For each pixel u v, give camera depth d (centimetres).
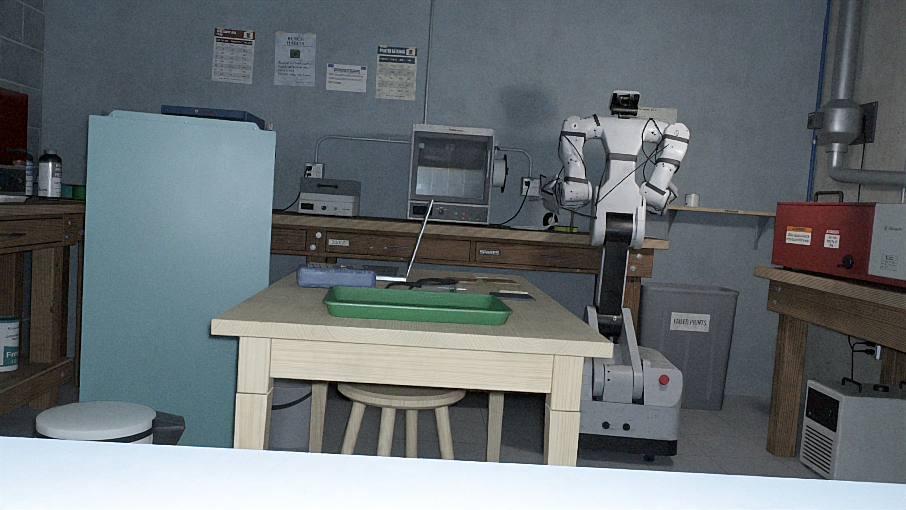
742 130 423.7
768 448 330.3
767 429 366.2
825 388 300.0
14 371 302.3
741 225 427.7
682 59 419.5
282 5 408.6
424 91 415.0
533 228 376.8
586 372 305.3
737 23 419.2
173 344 211.4
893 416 288.7
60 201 317.9
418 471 35.6
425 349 137.1
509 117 418.0
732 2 418.3
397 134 416.2
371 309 140.7
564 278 425.8
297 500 31.3
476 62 415.0
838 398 290.3
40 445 35.6
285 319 134.9
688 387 393.5
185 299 211.3
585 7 415.2
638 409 299.6
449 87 415.4
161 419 182.2
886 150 362.2
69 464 33.5
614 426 300.5
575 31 416.0
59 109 407.9
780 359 324.8
